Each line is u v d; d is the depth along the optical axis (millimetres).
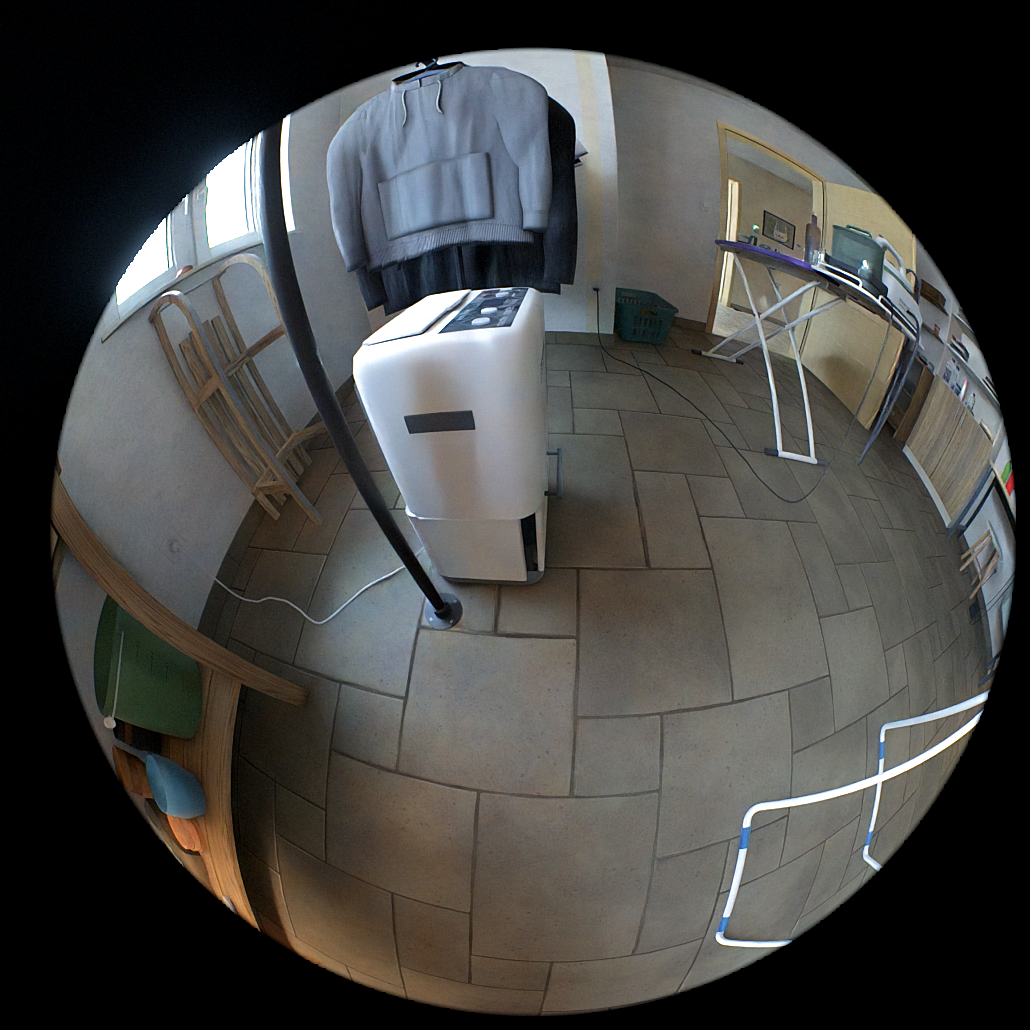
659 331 1570
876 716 368
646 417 1119
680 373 1378
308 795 400
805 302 1430
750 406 1217
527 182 317
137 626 180
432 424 374
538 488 498
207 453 603
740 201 1523
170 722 185
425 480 458
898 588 583
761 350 1828
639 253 1518
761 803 336
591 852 367
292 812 356
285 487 736
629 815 413
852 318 971
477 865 352
